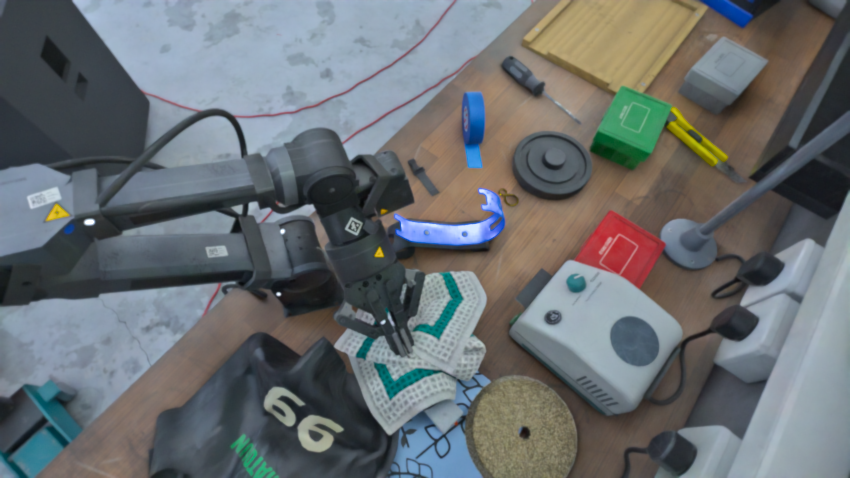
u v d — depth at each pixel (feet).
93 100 5.313
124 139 5.860
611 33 2.989
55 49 4.839
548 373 2.022
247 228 1.666
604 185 2.480
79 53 5.183
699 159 2.568
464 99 2.495
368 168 1.523
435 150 2.575
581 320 1.729
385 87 6.967
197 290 5.444
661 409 1.959
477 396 1.943
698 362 2.052
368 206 1.538
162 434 1.807
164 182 1.198
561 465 1.782
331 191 1.377
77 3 7.760
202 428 1.841
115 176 1.171
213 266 1.527
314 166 1.317
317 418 1.771
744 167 2.546
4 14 4.145
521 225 2.361
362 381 1.951
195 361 2.028
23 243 1.033
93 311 5.312
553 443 1.816
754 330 1.623
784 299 1.600
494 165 2.532
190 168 1.242
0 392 4.893
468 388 1.982
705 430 1.484
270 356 1.842
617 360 1.663
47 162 4.789
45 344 5.132
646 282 2.225
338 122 6.643
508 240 2.321
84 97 5.159
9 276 1.073
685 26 2.980
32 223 1.059
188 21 7.588
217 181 1.242
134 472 1.826
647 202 2.434
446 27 7.596
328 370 1.832
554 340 1.731
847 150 2.107
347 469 1.798
